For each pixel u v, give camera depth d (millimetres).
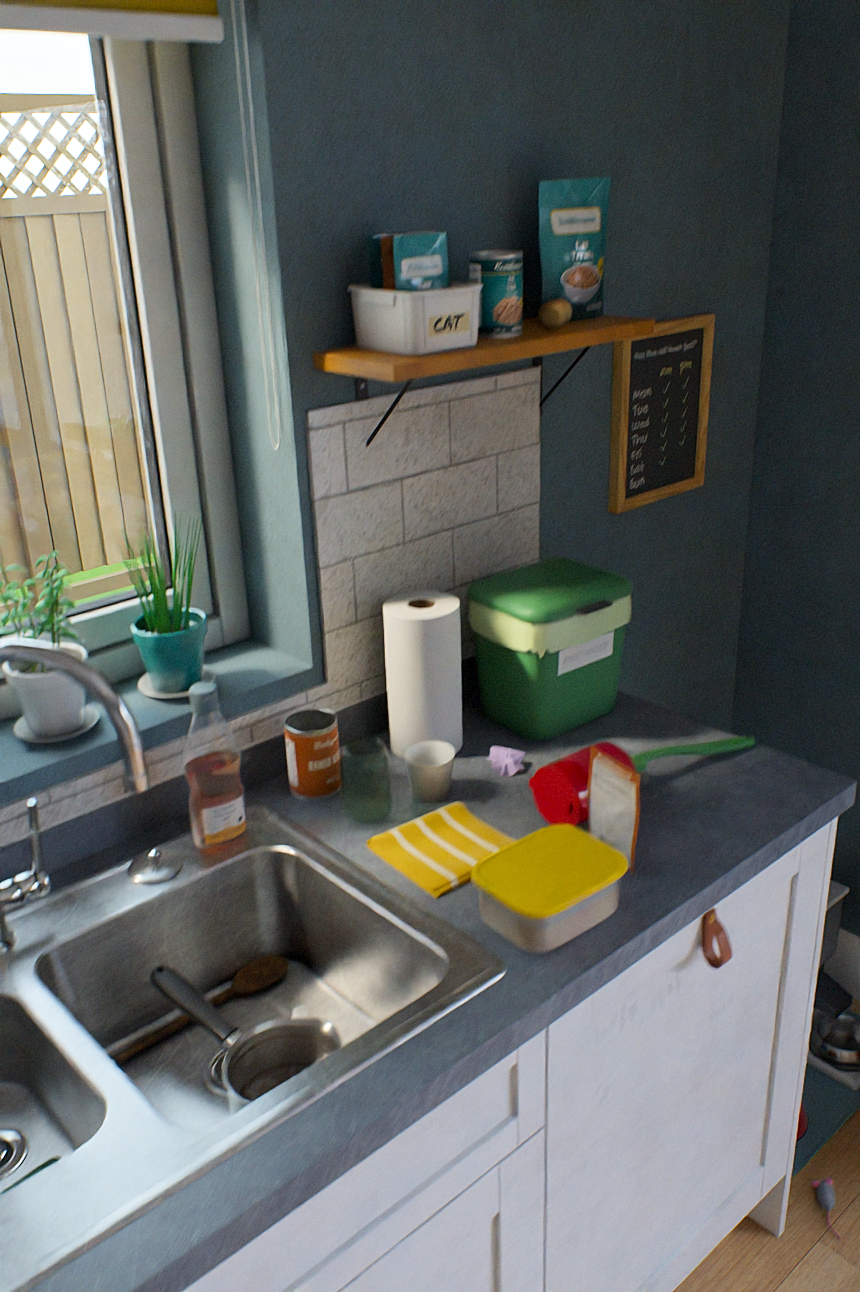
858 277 2039
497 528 1837
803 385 2181
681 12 1806
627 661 2208
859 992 2483
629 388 1957
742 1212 1803
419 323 1420
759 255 2132
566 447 1909
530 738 1721
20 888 1292
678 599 2269
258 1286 1046
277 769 1648
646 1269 1632
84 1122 1138
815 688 2362
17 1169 1152
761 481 2313
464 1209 1235
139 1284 902
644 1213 1574
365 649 1712
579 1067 1320
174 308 1540
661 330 1959
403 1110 1075
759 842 1454
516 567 1895
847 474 2167
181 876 1417
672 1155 1584
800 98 2022
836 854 2445
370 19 1427
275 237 1426
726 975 1541
